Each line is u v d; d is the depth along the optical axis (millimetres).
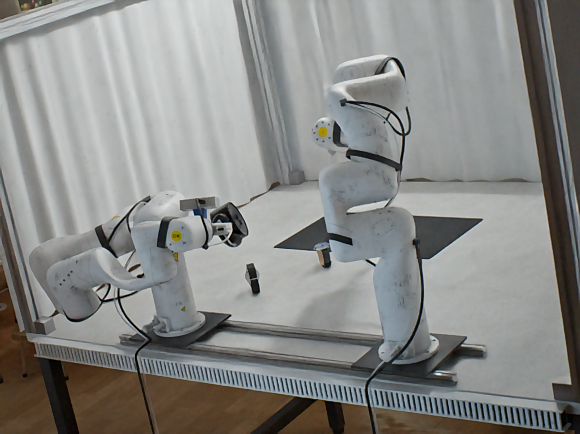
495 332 2559
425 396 2363
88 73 3423
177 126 3698
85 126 3390
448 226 3265
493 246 3052
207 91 3782
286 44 3913
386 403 2432
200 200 2796
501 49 3451
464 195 3498
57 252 2935
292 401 4006
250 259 3367
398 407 2416
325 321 2825
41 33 3291
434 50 3588
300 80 3927
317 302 2951
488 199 3416
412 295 2439
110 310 3210
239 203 3897
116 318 3142
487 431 3954
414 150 3747
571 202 2107
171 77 3677
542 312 2601
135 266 6449
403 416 4190
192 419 4532
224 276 3278
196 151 3732
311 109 3939
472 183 3590
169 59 3669
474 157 3600
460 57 3538
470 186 3567
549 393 2243
